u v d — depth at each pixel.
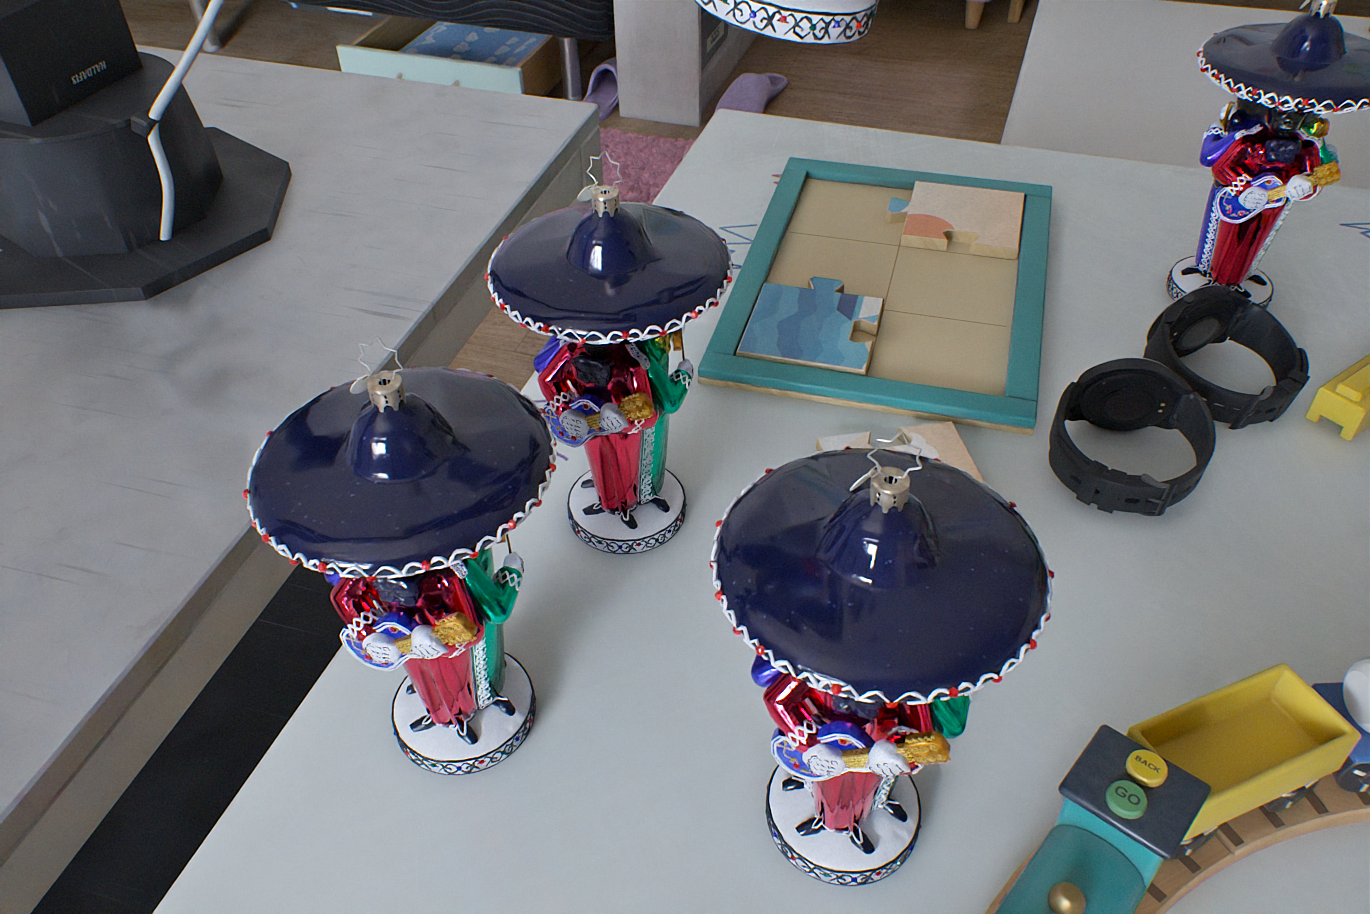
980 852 0.396
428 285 0.656
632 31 2.027
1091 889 0.331
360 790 0.418
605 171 1.975
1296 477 0.536
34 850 0.425
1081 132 1.061
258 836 0.405
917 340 0.615
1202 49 0.573
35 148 0.625
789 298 0.634
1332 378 0.591
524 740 0.433
